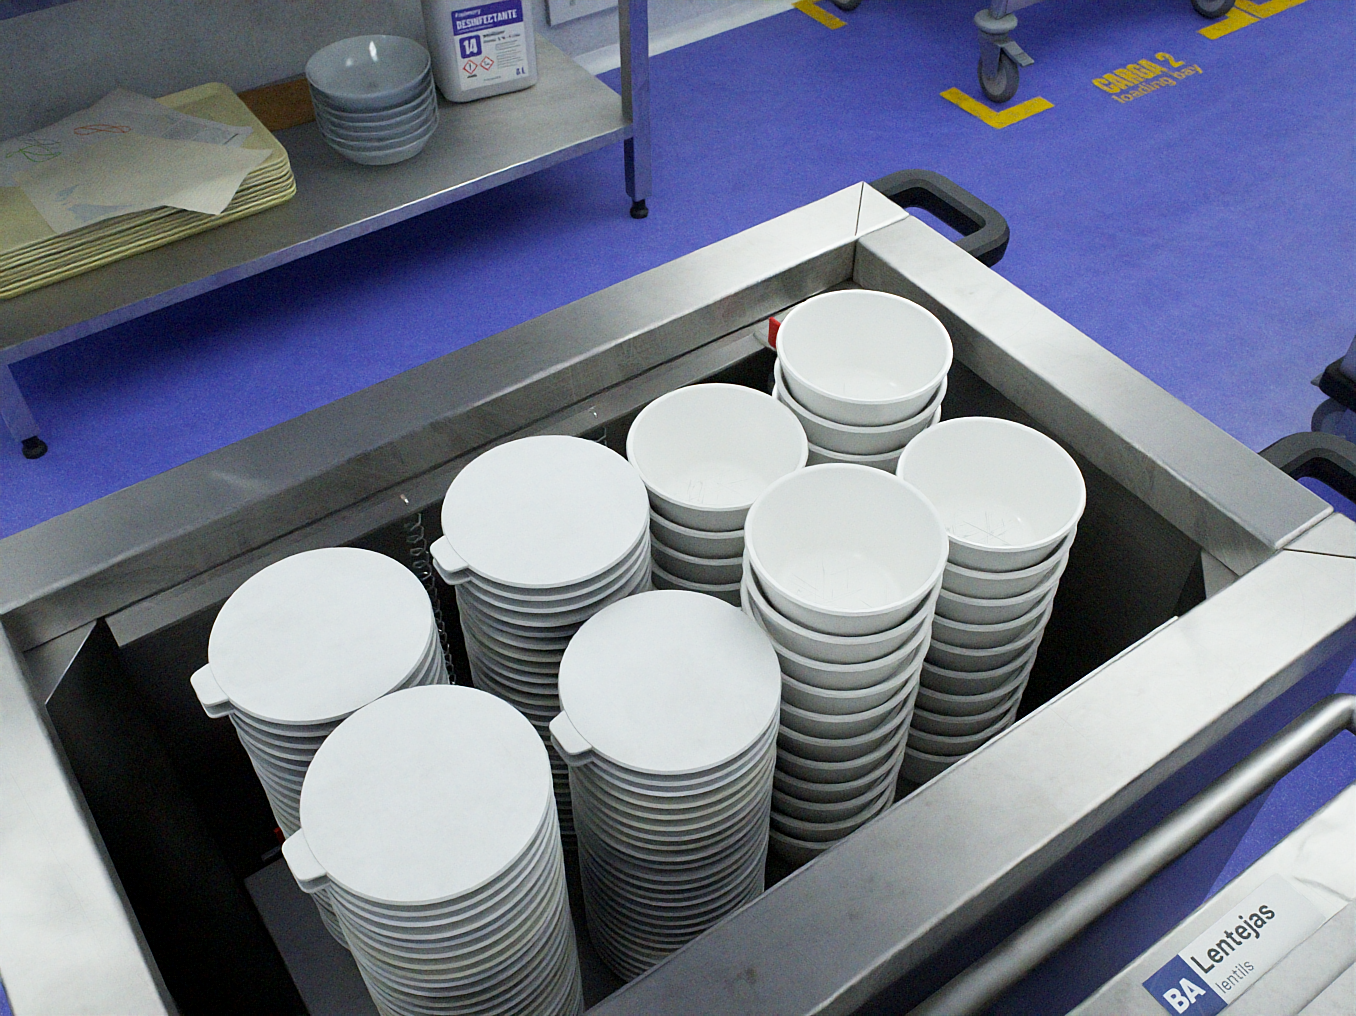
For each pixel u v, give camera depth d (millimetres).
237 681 713
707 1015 601
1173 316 2395
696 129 2853
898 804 733
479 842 631
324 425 878
